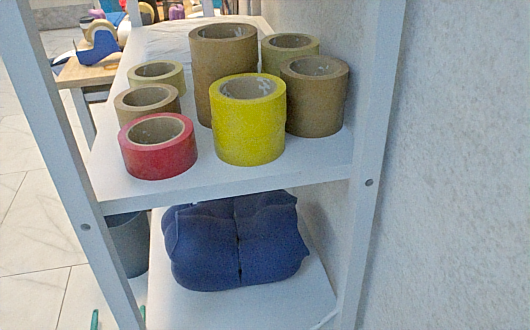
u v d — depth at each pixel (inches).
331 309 32.07
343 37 25.20
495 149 13.13
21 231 69.45
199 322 31.30
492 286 14.20
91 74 51.78
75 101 53.32
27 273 61.43
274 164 21.71
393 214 21.77
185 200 20.53
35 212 73.73
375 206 24.12
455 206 15.89
